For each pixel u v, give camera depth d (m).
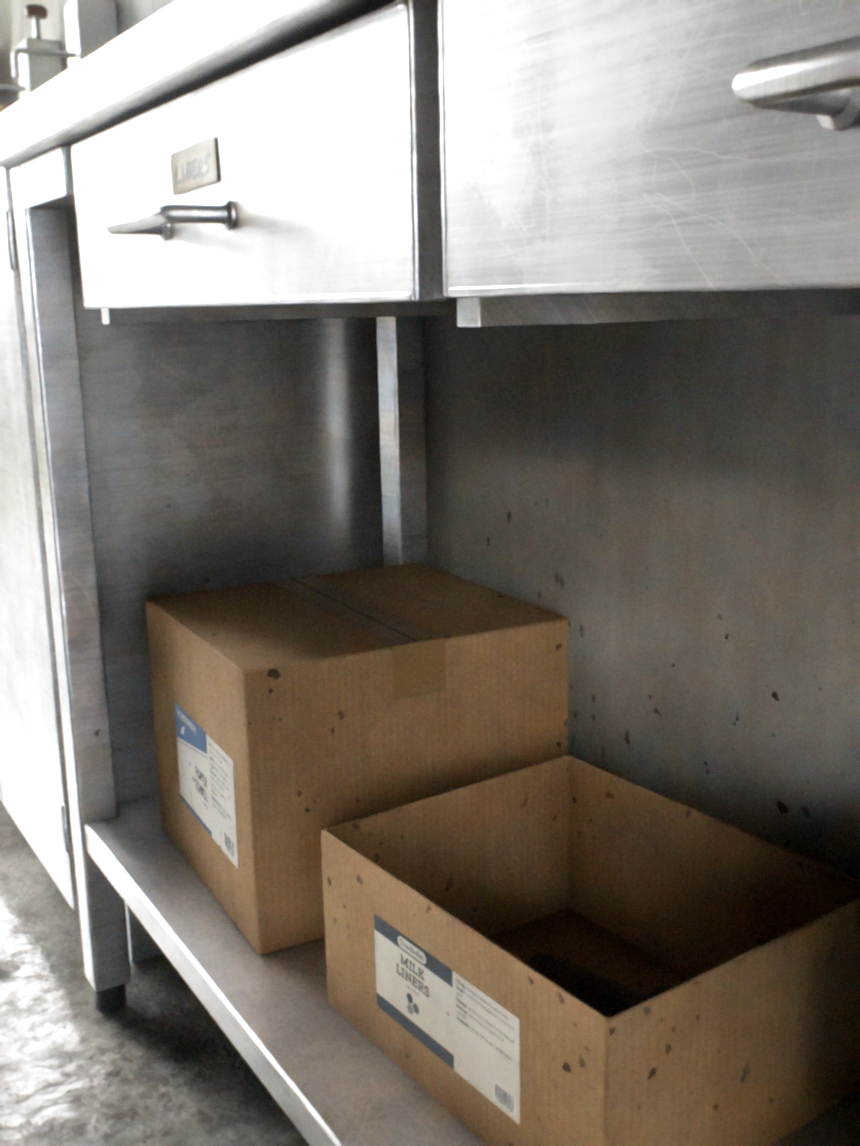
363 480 1.411
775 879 0.829
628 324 1.061
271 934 0.961
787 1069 0.731
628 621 1.116
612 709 1.154
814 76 0.283
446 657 0.992
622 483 1.097
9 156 1.046
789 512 0.931
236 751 0.946
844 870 0.931
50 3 2.419
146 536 1.285
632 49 0.394
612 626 1.137
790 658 0.950
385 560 1.386
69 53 2.078
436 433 1.364
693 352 0.997
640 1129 0.657
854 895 0.776
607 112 0.408
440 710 0.999
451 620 1.042
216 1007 0.919
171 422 1.277
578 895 1.010
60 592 1.163
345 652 0.952
